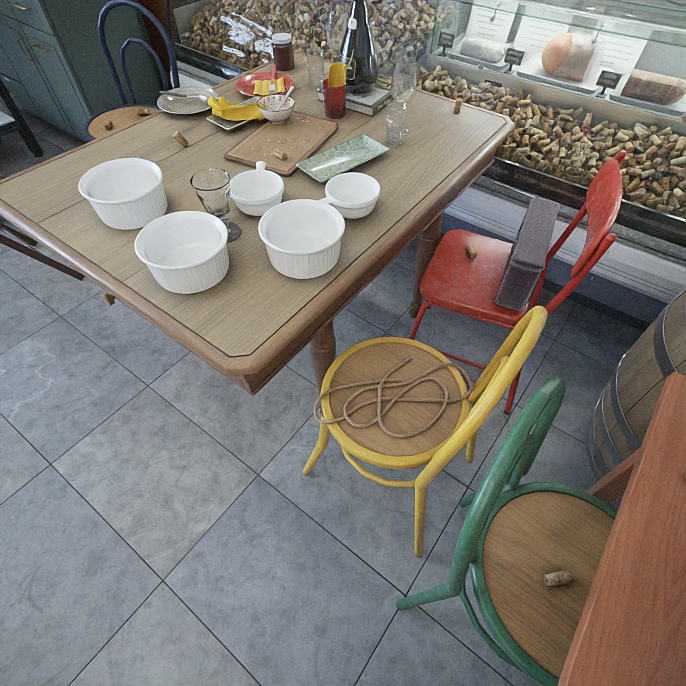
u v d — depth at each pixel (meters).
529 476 1.527
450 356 1.589
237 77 1.730
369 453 1.082
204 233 1.072
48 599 1.296
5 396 1.713
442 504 1.465
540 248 1.252
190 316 0.963
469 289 1.430
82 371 1.785
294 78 1.730
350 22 1.453
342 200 1.219
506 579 0.918
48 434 1.615
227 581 1.322
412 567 1.348
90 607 1.283
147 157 1.364
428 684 1.179
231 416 1.663
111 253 1.088
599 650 0.600
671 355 1.104
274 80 1.677
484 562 0.939
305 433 1.620
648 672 0.587
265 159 1.343
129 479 1.512
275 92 1.626
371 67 1.522
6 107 2.542
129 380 1.760
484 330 1.932
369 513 1.445
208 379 1.765
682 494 0.730
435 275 1.470
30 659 1.212
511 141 1.774
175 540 1.392
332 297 1.014
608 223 1.071
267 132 1.445
